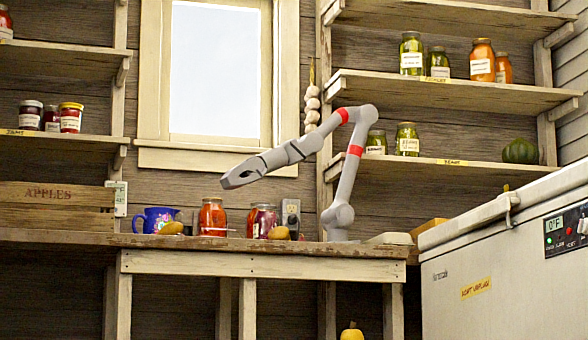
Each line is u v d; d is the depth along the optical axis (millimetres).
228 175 3233
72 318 3477
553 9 4123
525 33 4007
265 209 3396
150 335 3531
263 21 3952
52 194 3079
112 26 3724
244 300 3182
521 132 4058
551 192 2626
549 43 4011
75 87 3643
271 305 3661
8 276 3452
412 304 3796
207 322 3589
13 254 3214
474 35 4026
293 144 3343
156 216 3326
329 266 3254
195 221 3653
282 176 3760
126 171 3627
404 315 3779
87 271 3521
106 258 3290
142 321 3534
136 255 3107
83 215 3090
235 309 3625
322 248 3233
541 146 4004
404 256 3297
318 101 3741
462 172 3720
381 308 3762
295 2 3905
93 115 3638
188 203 3659
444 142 3964
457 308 3121
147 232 3323
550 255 2614
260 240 3187
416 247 3670
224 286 3524
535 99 3854
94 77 3608
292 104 3817
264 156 3302
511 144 3764
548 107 3948
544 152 3979
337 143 3852
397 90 3750
